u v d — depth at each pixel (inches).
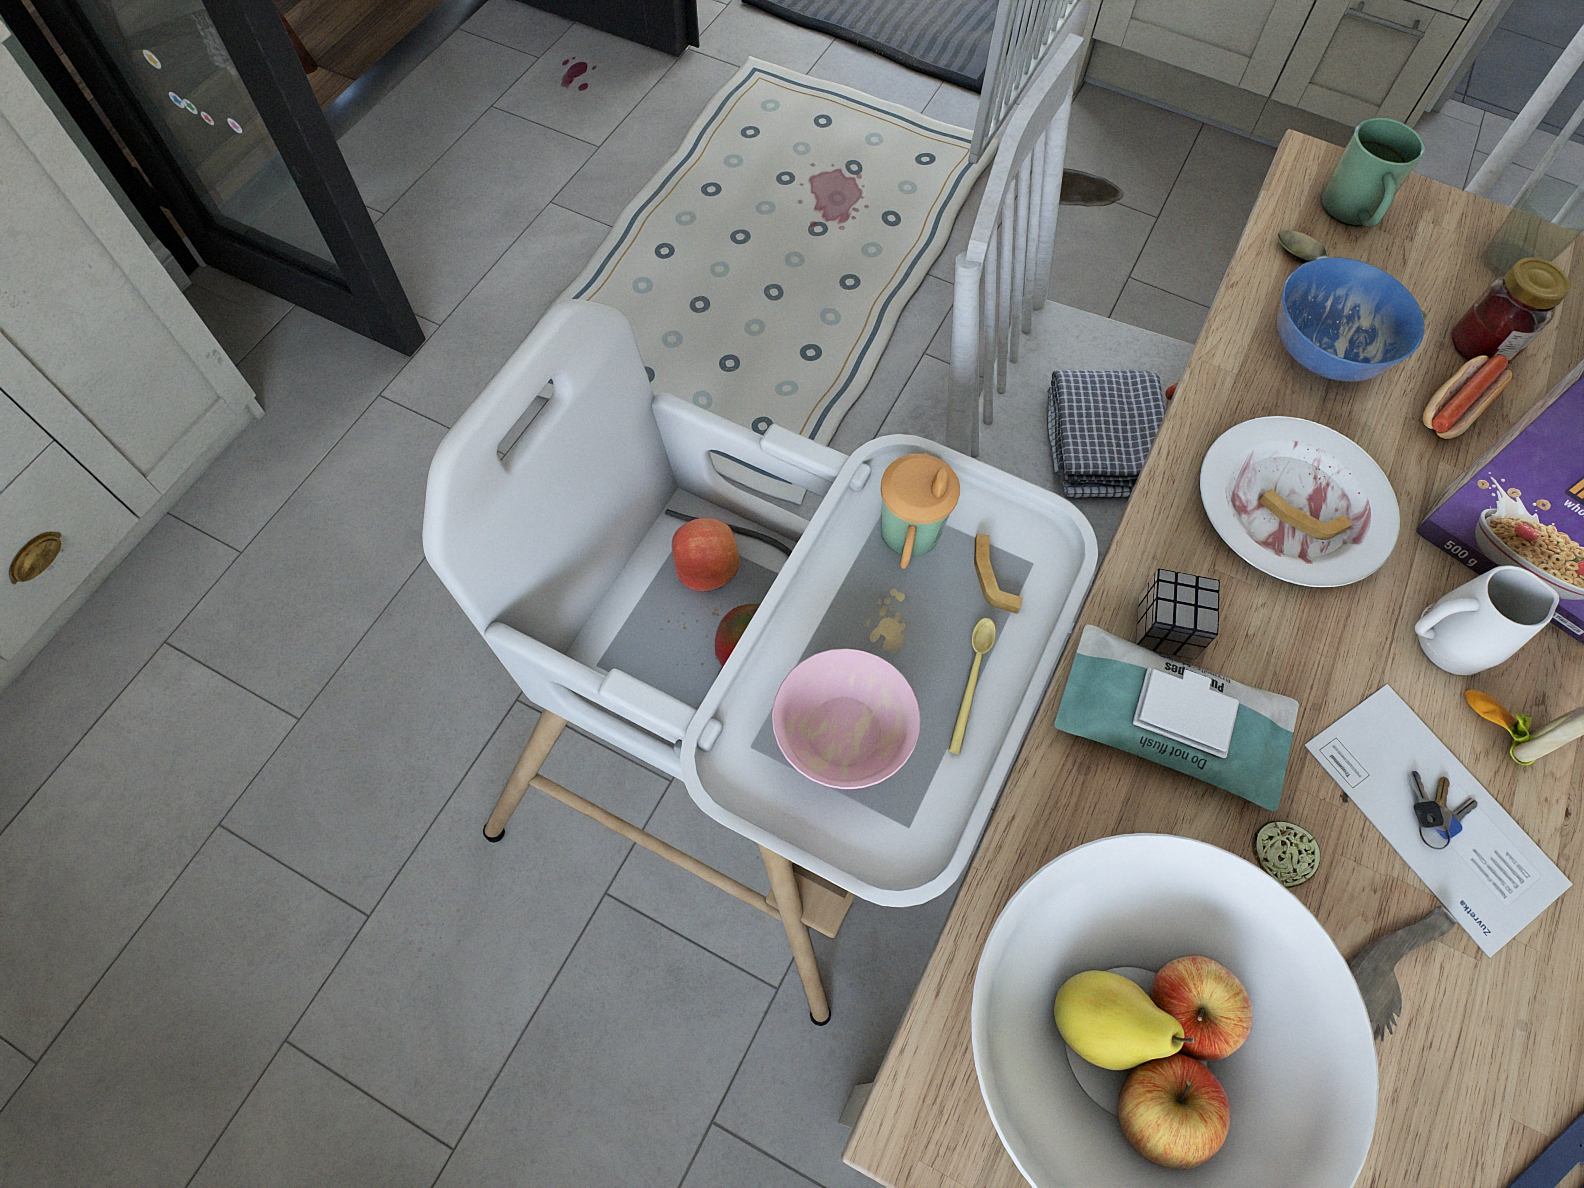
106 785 64.35
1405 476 41.23
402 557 72.17
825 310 82.81
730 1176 55.19
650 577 47.19
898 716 36.01
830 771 35.32
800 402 78.52
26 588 63.94
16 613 64.02
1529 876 33.87
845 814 35.48
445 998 59.02
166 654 68.52
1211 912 31.66
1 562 61.54
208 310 82.23
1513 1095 30.85
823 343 81.24
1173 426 42.15
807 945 52.46
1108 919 32.01
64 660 68.16
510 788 55.55
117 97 67.90
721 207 87.91
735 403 78.42
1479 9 74.25
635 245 85.59
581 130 92.44
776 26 99.71
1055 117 49.11
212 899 61.29
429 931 60.71
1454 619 35.65
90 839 62.77
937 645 38.45
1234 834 34.47
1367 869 33.98
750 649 37.67
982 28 99.59
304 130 60.96
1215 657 37.44
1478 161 92.89
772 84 95.20
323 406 78.02
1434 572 39.22
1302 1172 27.73
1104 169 91.26
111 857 62.30
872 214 87.82
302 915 60.97
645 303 82.85
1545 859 34.14
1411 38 78.35
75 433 62.52
